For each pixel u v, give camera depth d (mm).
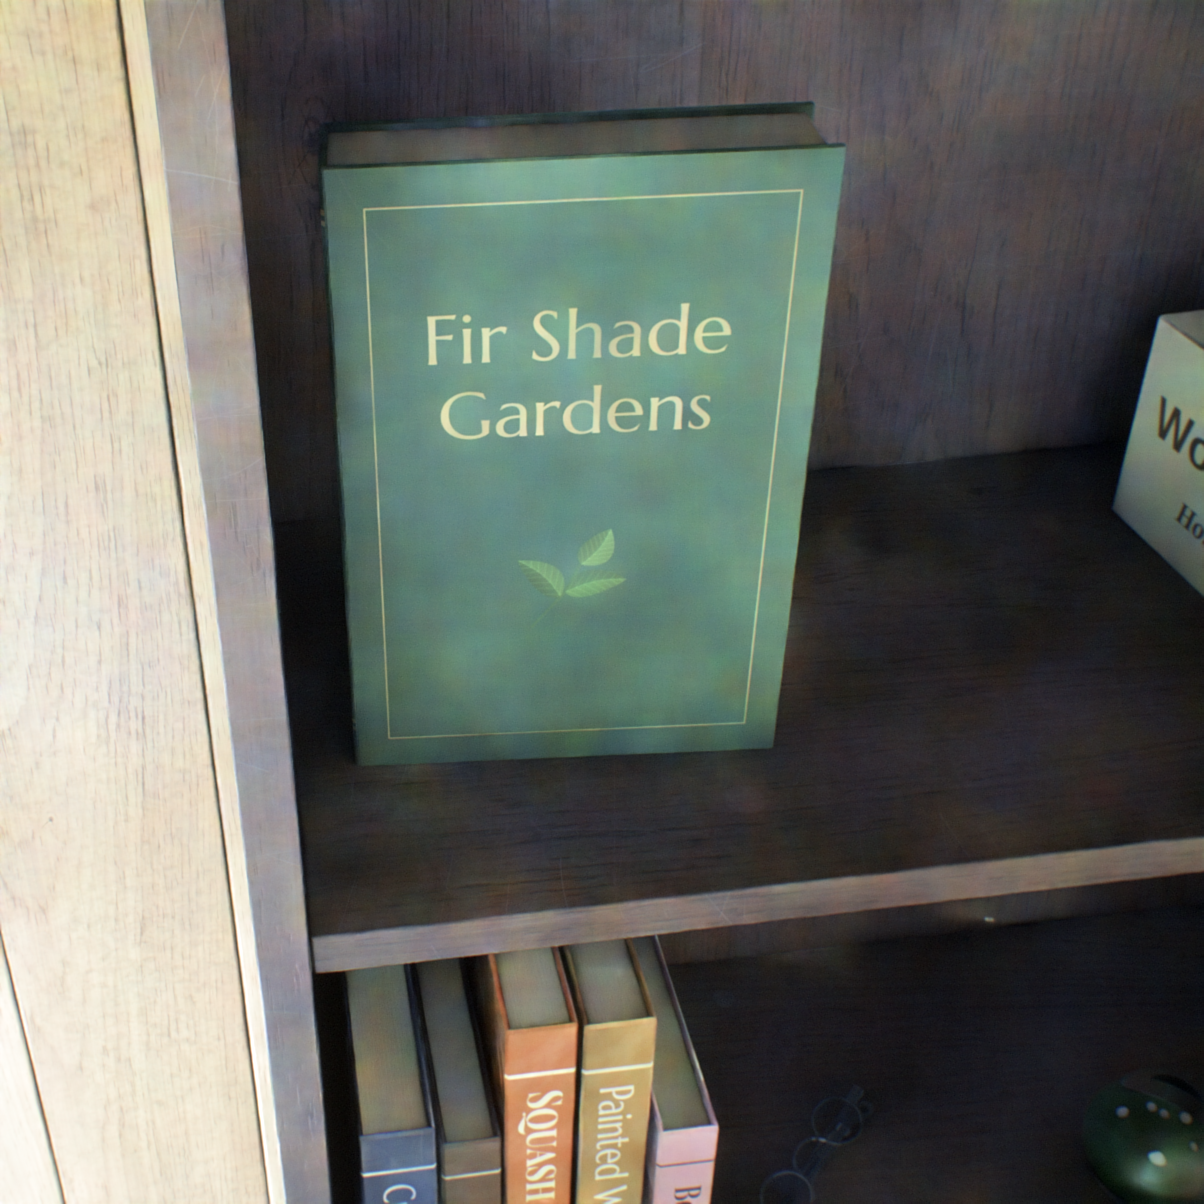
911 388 751
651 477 536
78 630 810
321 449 732
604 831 570
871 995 922
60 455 755
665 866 554
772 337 509
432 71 644
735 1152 840
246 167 656
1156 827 561
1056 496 741
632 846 563
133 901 915
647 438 528
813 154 477
